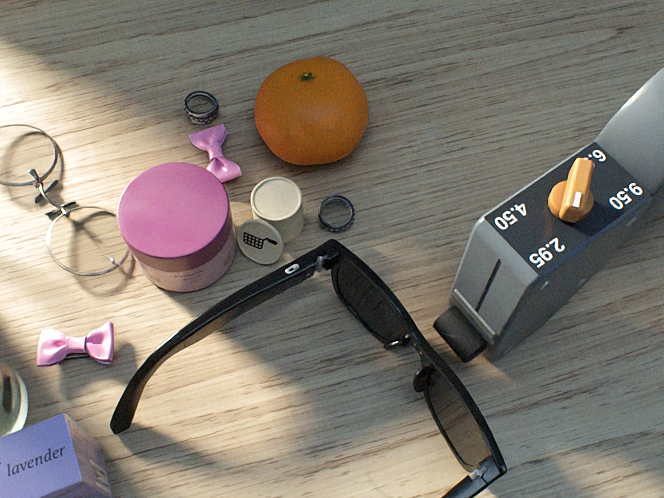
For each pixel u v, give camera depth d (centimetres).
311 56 51.8
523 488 39.4
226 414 41.1
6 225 46.1
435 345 42.8
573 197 31.1
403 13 53.4
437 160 48.1
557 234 32.4
